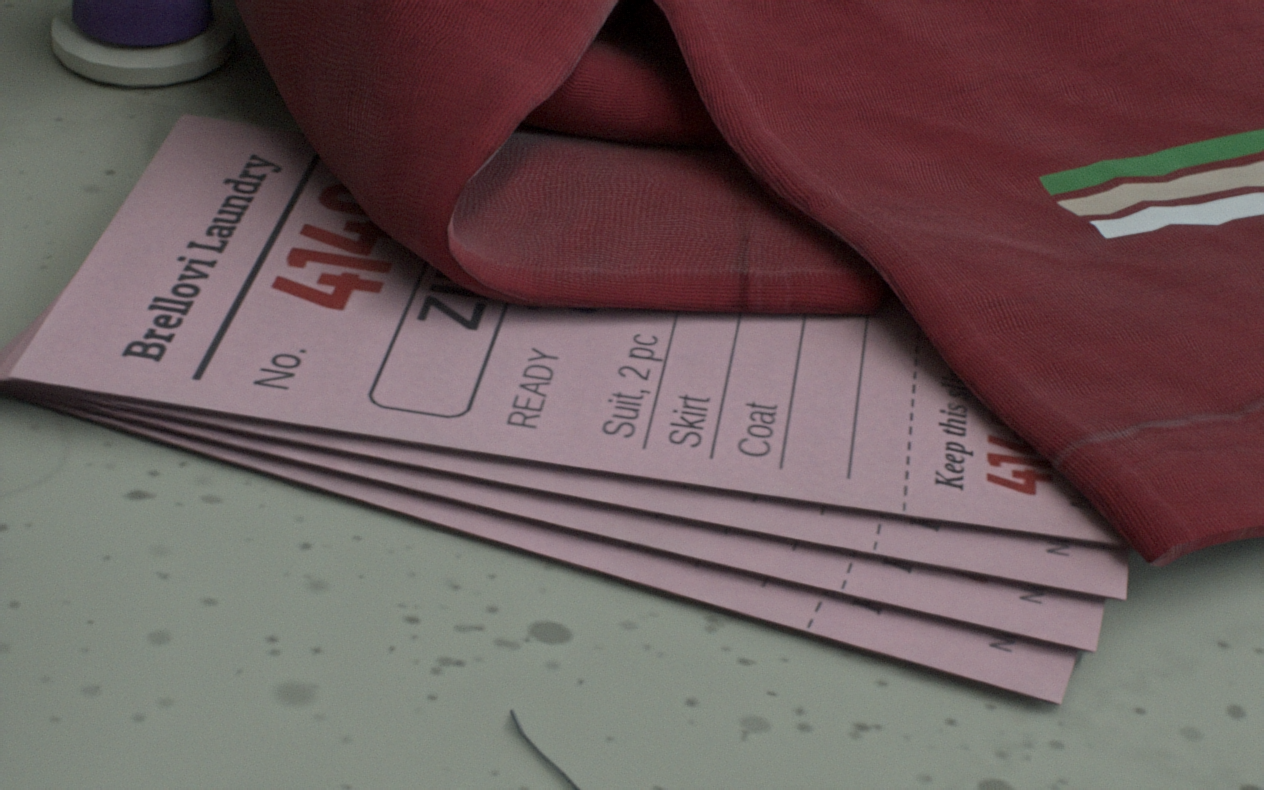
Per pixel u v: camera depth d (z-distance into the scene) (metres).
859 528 0.291
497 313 0.323
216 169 0.348
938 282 0.322
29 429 0.302
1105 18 0.380
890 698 0.272
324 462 0.296
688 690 0.270
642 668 0.273
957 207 0.347
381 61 0.326
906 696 0.272
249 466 0.297
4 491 0.291
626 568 0.286
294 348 0.311
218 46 0.386
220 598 0.277
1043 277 0.329
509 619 0.278
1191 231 0.348
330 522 0.291
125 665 0.266
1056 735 0.269
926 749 0.265
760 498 0.294
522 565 0.287
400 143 0.322
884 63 0.363
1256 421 0.310
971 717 0.270
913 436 0.305
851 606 0.283
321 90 0.335
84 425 0.304
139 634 0.271
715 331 0.323
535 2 0.331
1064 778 0.263
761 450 0.300
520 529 0.291
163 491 0.293
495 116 0.318
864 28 0.365
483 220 0.334
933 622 0.281
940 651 0.277
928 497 0.294
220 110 0.378
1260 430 0.308
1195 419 0.307
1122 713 0.273
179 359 0.307
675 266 0.328
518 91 0.321
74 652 0.267
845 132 0.354
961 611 0.281
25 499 0.290
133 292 0.319
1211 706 0.275
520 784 0.255
